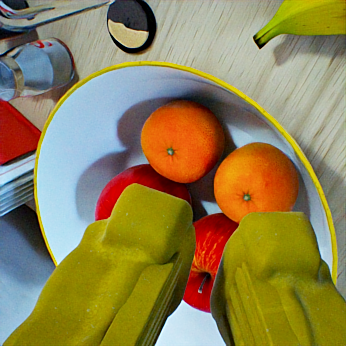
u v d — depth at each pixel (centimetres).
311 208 46.3
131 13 49.3
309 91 45.4
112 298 11.5
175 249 12.6
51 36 54.8
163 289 12.0
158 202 12.6
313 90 45.2
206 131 45.6
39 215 51.4
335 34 40.5
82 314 11.4
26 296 58.6
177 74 42.3
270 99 47.1
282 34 44.7
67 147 49.9
